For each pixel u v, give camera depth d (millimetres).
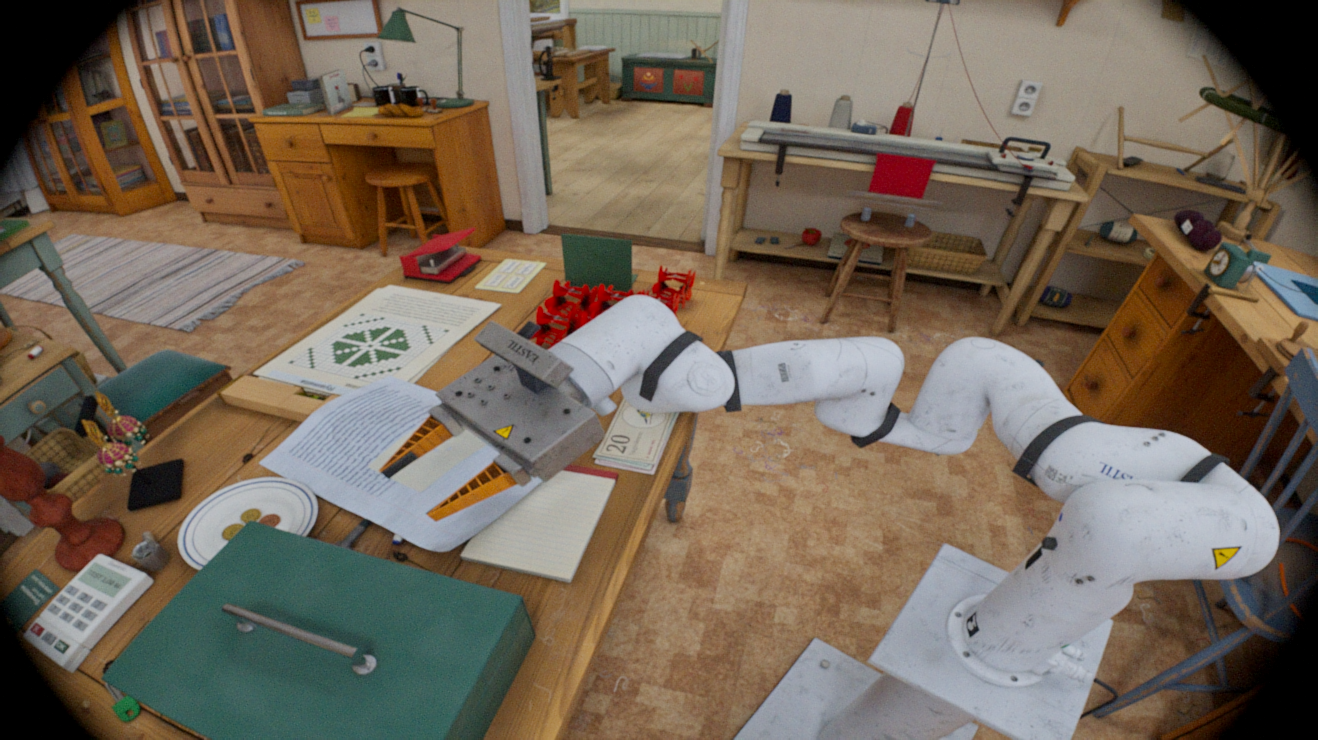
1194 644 1196
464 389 535
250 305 2353
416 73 2517
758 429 1799
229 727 336
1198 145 1914
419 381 777
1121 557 413
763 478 1632
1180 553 401
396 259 2717
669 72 5563
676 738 1066
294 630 368
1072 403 1823
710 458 1691
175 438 672
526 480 493
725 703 1125
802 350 648
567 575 532
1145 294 1527
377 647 392
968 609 649
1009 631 548
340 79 2343
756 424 1818
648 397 594
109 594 473
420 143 2275
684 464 1318
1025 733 537
